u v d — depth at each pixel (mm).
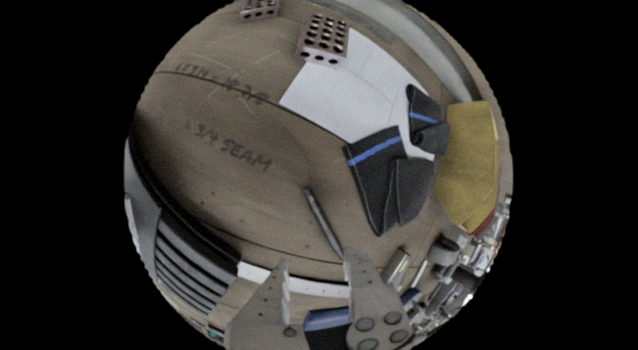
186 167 118
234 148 132
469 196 148
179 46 71
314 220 164
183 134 112
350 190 171
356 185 170
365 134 167
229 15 89
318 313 178
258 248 150
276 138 142
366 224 184
